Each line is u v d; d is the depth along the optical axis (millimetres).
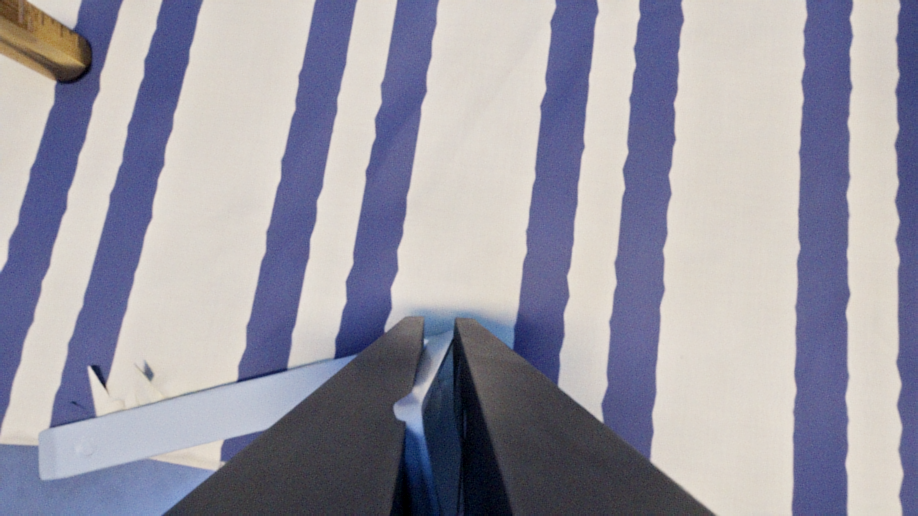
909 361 137
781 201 146
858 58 152
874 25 154
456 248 147
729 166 148
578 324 142
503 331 143
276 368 143
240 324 146
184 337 146
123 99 159
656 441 136
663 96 152
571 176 149
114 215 153
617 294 143
